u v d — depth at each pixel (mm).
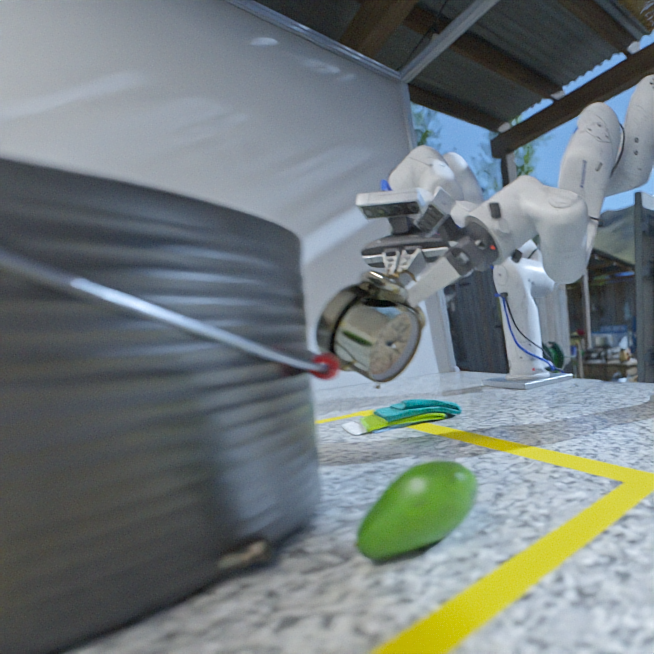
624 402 700
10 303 142
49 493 162
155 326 179
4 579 159
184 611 209
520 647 174
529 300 925
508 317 917
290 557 255
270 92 909
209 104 833
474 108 2695
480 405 741
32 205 141
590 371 6349
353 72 1037
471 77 2351
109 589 185
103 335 164
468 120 2672
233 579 235
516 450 455
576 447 456
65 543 169
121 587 188
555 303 5576
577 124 610
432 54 1026
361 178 1088
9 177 135
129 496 182
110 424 172
